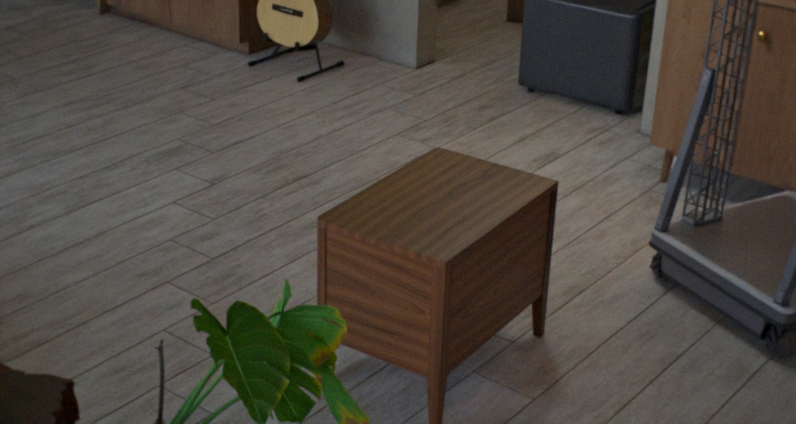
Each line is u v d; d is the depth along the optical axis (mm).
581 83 5399
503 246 3356
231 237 4275
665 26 4485
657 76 5074
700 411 3432
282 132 5113
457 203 3391
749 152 4446
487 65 5911
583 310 3901
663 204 3974
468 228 3259
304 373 2565
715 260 3828
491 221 3300
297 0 5625
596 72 5338
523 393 3488
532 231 3490
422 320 3205
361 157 4909
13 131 5046
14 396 2123
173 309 3839
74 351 3615
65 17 6387
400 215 3317
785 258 3852
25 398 2123
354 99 5468
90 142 4968
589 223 4446
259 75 5705
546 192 3491
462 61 5951
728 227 4033
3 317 3774
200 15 5970
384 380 3525
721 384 3554
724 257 3847
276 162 4844
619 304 3941
